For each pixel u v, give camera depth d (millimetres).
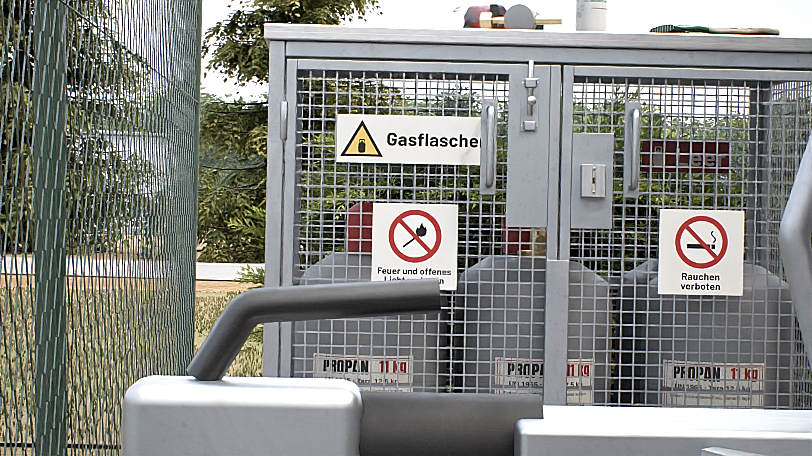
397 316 3839
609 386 3939
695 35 3777
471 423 1337
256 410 1322
